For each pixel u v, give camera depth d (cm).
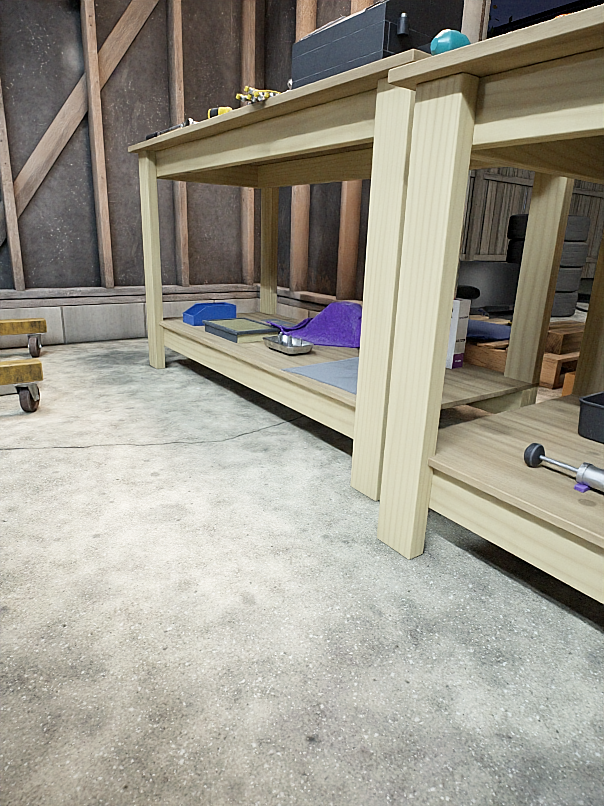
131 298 271.4
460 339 152.2
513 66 68.4
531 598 86.1
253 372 160.1
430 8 98.7
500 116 71.9
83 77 237.7
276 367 147.3
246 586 86.4
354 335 179.1
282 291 290.2
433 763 58.1
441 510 92.0
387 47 95.5
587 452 95.1
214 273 303.7
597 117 61.9
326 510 111.5
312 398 136.5
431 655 73.4
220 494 116.5
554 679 70.1
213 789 54.4
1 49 219.5
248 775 56.0
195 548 96.2
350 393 125.5
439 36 72.7
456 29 103.7
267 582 87.6
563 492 79.2
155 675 68.3
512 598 86.0
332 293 269.0
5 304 238.9
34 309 246.0
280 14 269.1
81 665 69.3
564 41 59.2
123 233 268.4
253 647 73.6
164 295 281.2
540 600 85.7
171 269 288.2
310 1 243.5
